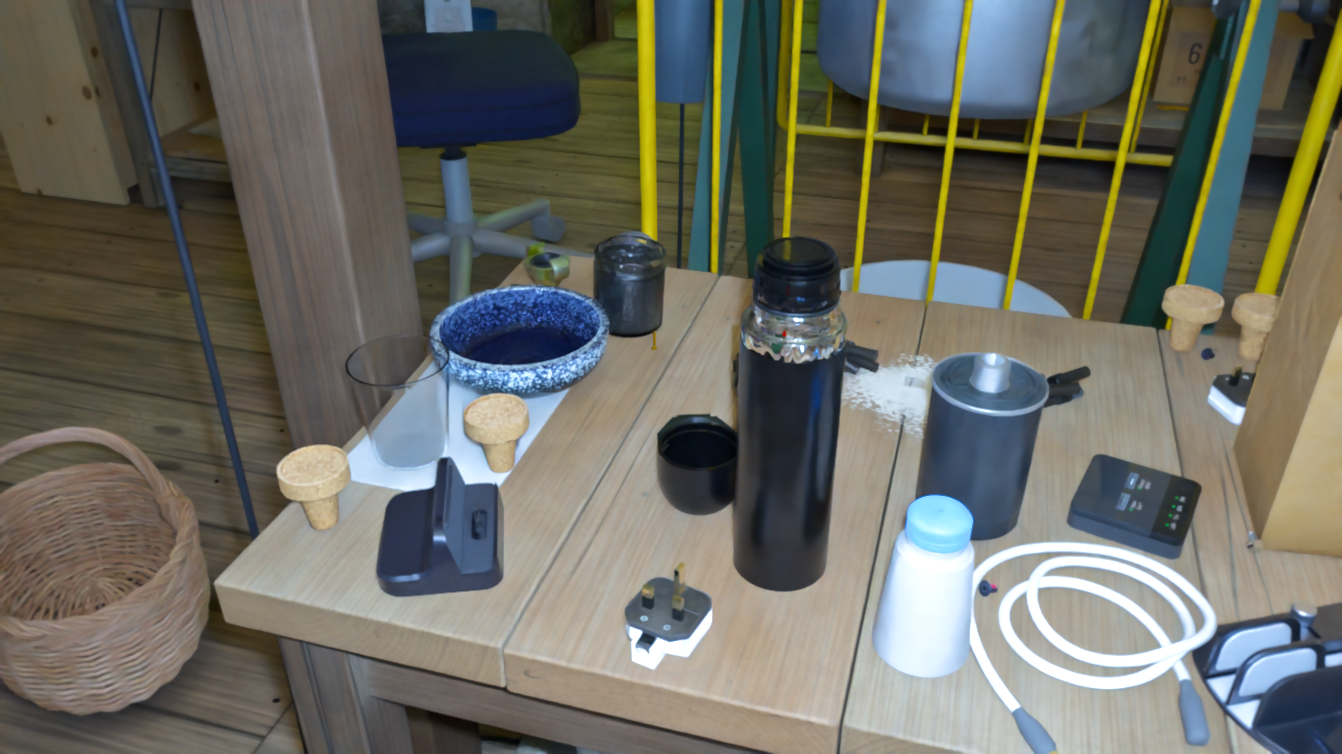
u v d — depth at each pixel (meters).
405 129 2.033
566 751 1.163
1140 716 0.653
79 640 1.347
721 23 1.061
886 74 1.272
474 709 0.809
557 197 3.016
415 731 1.185
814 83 3.923
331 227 0.872
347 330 0.922
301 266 0.902
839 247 2.717
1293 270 0.799
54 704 1.415
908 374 0.992
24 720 1.450
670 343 1.045
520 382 0.909
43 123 2.921
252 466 1.938
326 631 0.751
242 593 0.757
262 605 0.757
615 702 0.697
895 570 0.665
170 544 1.653
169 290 2.543
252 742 1.416
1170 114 2.887
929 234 2.780
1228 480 0.852
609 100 3.772
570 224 2.854
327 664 0.809
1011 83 1.223
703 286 1.149
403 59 2.202
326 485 0.772
